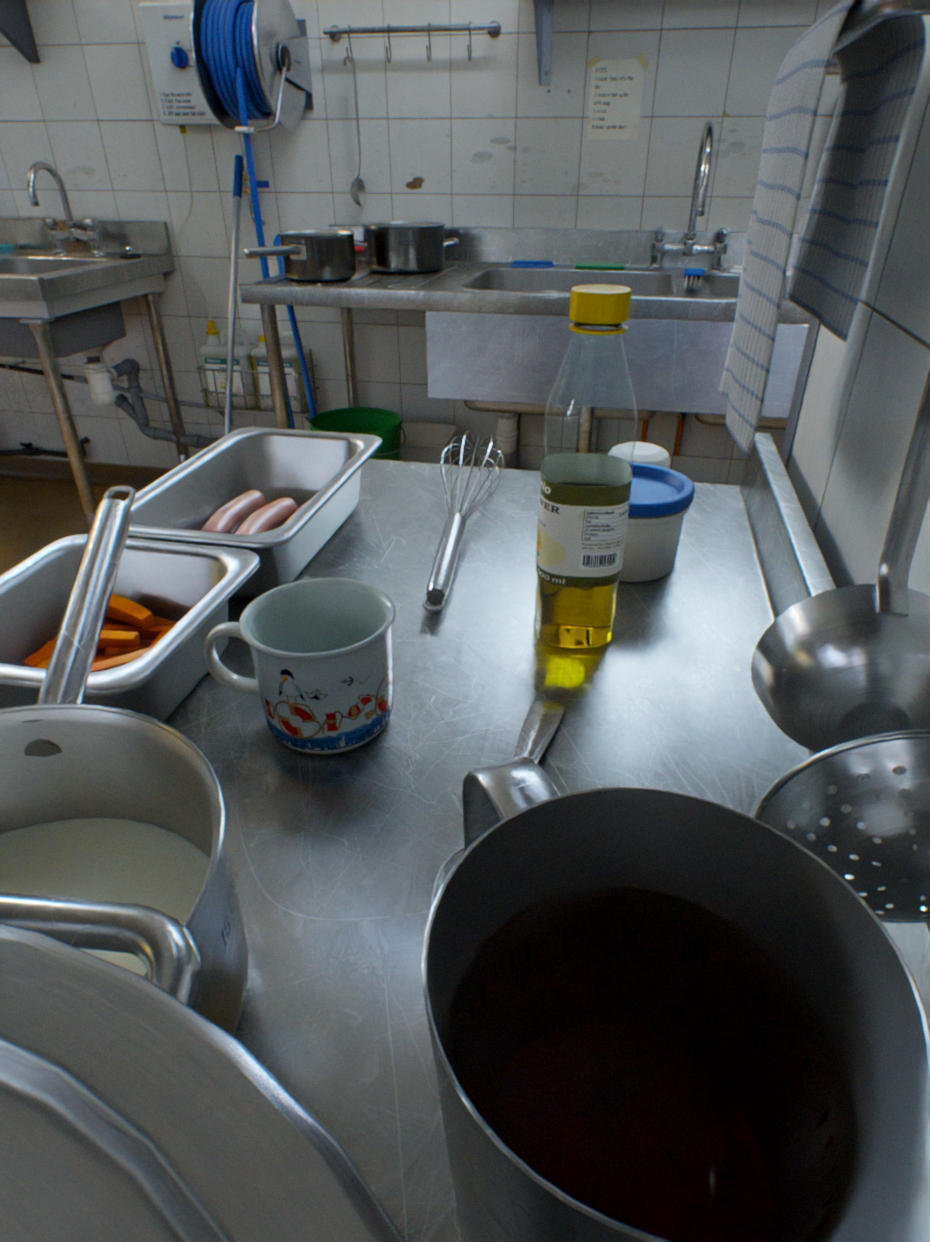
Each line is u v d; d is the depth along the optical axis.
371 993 0.324
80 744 0.341
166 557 0.545
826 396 0.668
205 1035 0.103
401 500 0.793
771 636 0.335
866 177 0.451
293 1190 0.088
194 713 0.488
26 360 3.006
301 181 2.467
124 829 0.361
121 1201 0.092
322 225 2.524
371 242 2.160
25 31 2.365
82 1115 0.099
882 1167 0.163
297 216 2.525
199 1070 0.099
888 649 0.302
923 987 0.283
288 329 2.730
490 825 0.281
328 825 0.406
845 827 0.249
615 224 2.352
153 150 2.508
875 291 0.562
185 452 2.979
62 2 2.338
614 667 0.533
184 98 2.321
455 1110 0.164
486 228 2.395
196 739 0.466
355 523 0.742
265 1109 0.095
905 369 0.484
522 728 0.463
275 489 0.800
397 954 0.340
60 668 0.365
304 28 2.242
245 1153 0.091
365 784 0.433
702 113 2.165
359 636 0.489
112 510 0.450
